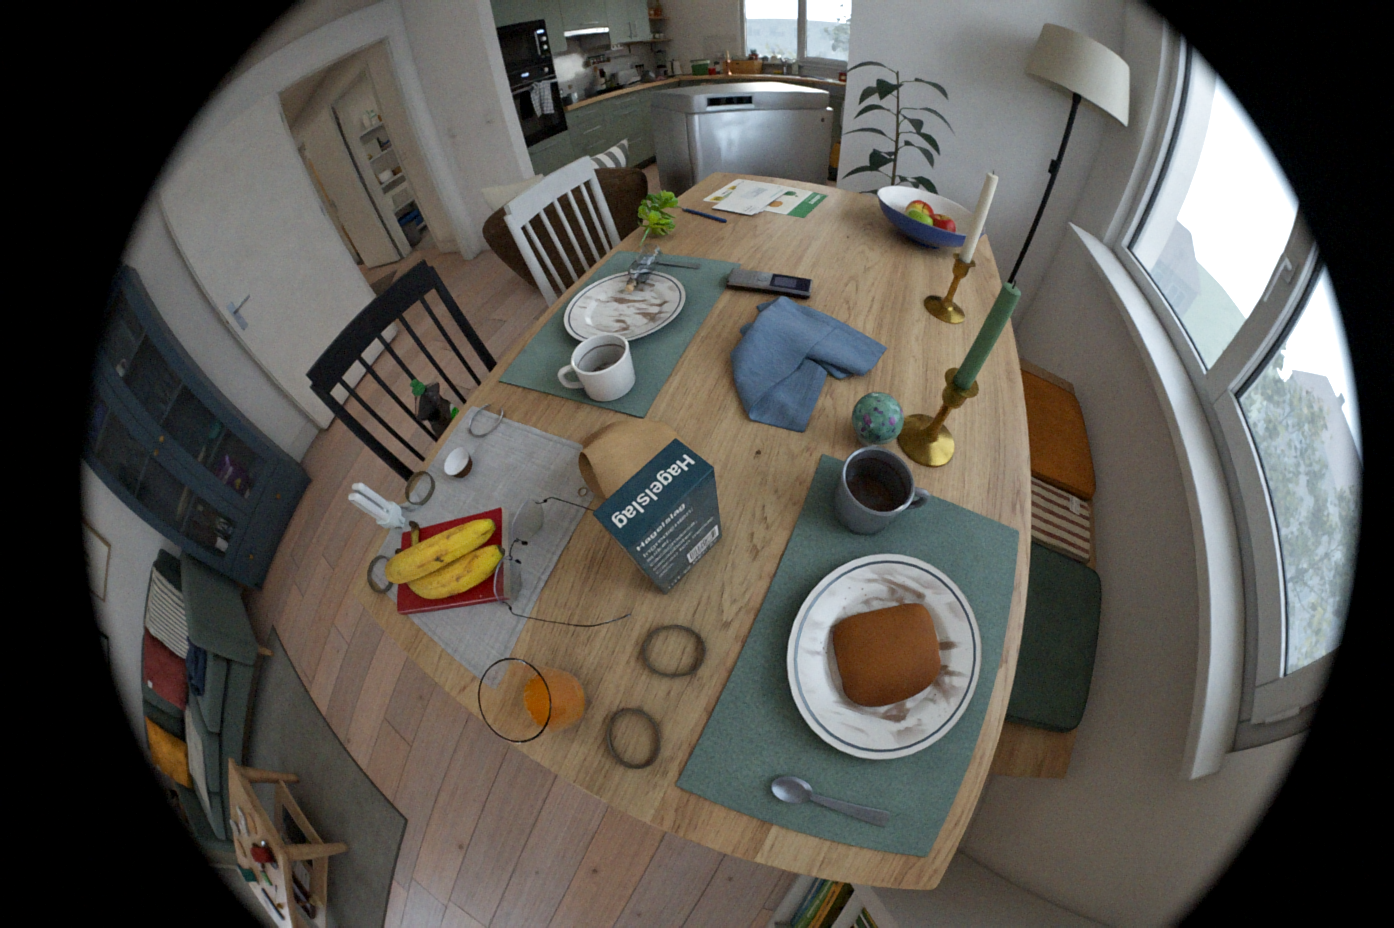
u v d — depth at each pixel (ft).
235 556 2.957
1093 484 2.303
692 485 0.939
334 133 3.964
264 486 3.573
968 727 0.979
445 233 7.744
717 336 1.890
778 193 2.825
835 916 1.581
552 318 2.058
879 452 1.300
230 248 1.693
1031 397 2.743
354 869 1.555
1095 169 2.129
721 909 2.105
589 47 6.214
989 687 1.036
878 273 2.170
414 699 3.097
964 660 1.059
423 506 1.495
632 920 2.008
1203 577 0.791
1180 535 1.280
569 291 2.204
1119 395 2.239
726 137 4.113
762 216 2.602
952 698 1.002
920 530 1.343
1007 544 1.284
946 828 0.808
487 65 3.346
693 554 1.252
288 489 4.132
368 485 4.543
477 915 1.751
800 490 1.460
